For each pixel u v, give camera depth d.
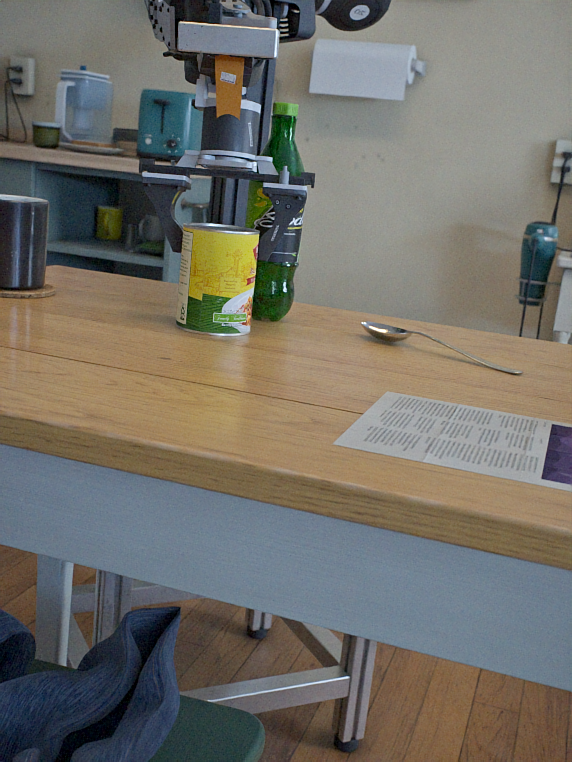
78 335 0.840
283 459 0.559
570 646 0.549
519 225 2.679
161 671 0.637
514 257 2.701
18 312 0.915
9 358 0.731
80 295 1.048
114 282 1.168
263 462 0.550
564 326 2.251
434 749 1.521
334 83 2.635
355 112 2.763
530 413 0.734
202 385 0.711
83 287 1.105
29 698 0.628
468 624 0.567
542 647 0.555
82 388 0.667
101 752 0.578
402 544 0.570
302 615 0.602
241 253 0.893
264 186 0.901
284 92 2.819
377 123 2.749
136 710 0.625
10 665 0.736
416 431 0.648
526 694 1.713
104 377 0.704
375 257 2.831
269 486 0.545
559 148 2.570
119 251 2.599
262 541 0.600
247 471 0.548
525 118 2.616
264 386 0.729
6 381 0.664
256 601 0.611
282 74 2.810
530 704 1.681
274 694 1.395
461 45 2.632
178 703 0.653
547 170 2.625
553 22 2.544
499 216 2.691
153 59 2.931
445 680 1.731
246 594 0.612
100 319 0.924
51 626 1.300
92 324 0.895
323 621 0.598
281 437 0.602
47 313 0.926
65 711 0.624
